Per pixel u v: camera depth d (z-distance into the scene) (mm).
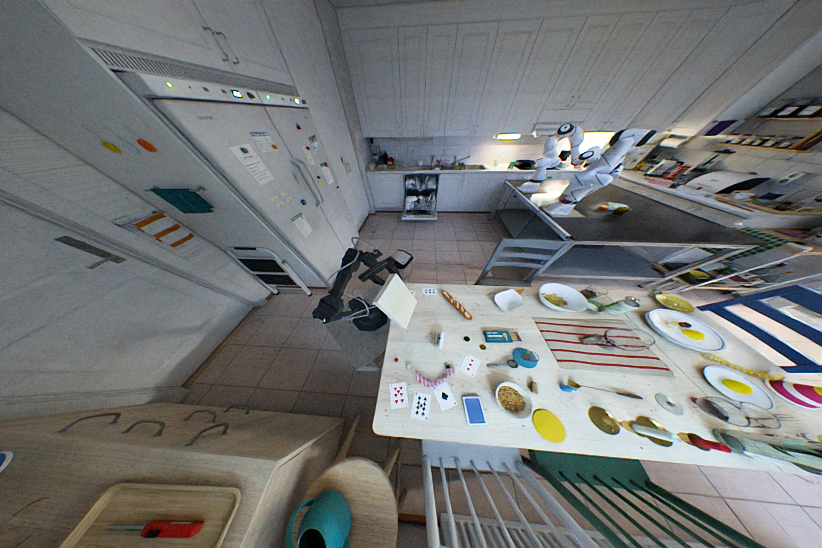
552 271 1724
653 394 606
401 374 669
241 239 1218
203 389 1197
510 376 657
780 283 1459
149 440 556
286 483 521
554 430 539
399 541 681
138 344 1010
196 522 394
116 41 531
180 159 750
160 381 1104
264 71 1010
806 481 852
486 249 2381
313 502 484
